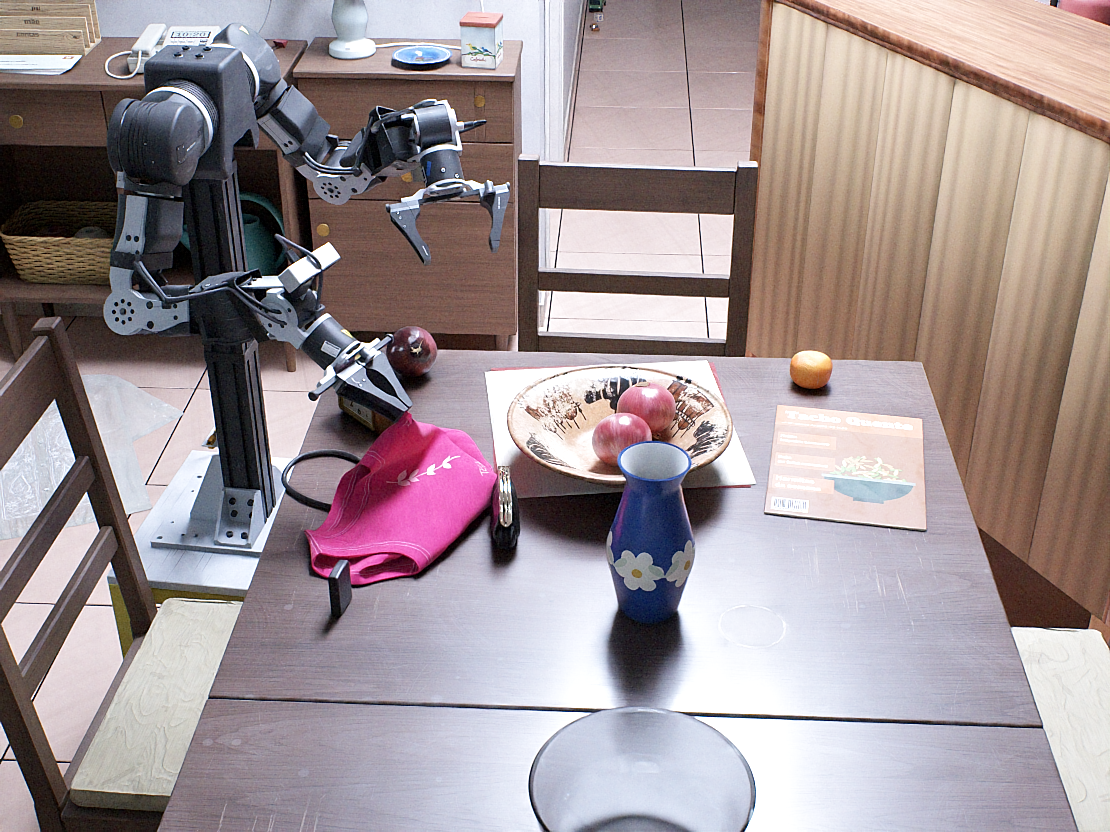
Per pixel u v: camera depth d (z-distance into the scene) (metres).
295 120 2.150
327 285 3.629
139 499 3.246
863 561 1.793
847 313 2.947
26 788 2.499
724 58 5.980
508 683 1.602
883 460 1.982
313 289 3.935
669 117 5.376
